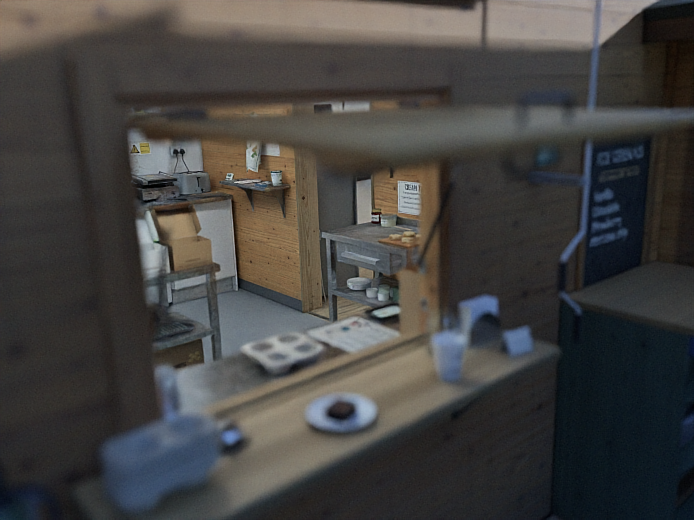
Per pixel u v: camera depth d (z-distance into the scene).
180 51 1.316
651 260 2.944
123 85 1.232
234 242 5.832
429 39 1.779
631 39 2.493
